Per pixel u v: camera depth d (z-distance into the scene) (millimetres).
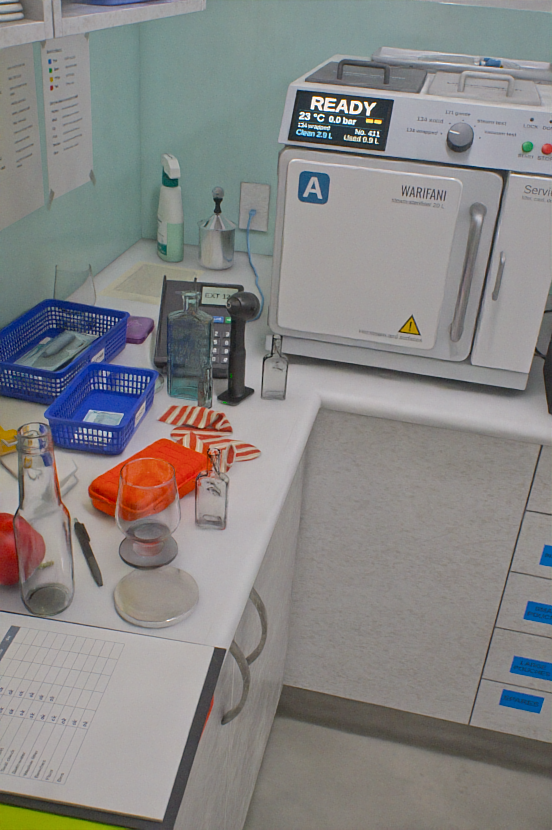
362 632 1755
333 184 1385
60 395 1298
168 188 1954
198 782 1028
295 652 1824
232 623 984
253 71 1913
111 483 1124
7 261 1507
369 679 1814
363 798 1787
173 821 733
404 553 1636
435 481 1544
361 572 1681
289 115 1379
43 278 1657
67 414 1325
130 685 856
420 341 1482
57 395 1368
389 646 1757
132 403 1405
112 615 972
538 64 1735
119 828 727
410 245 1405
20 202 1516
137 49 1931
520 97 1382
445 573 1637
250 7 1850
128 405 1398
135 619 957
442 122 1342
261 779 1810
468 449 1498
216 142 2008
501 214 1355
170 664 884
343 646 1785
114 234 1979
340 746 1899
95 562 1037
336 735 1924
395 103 1357
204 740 1021
